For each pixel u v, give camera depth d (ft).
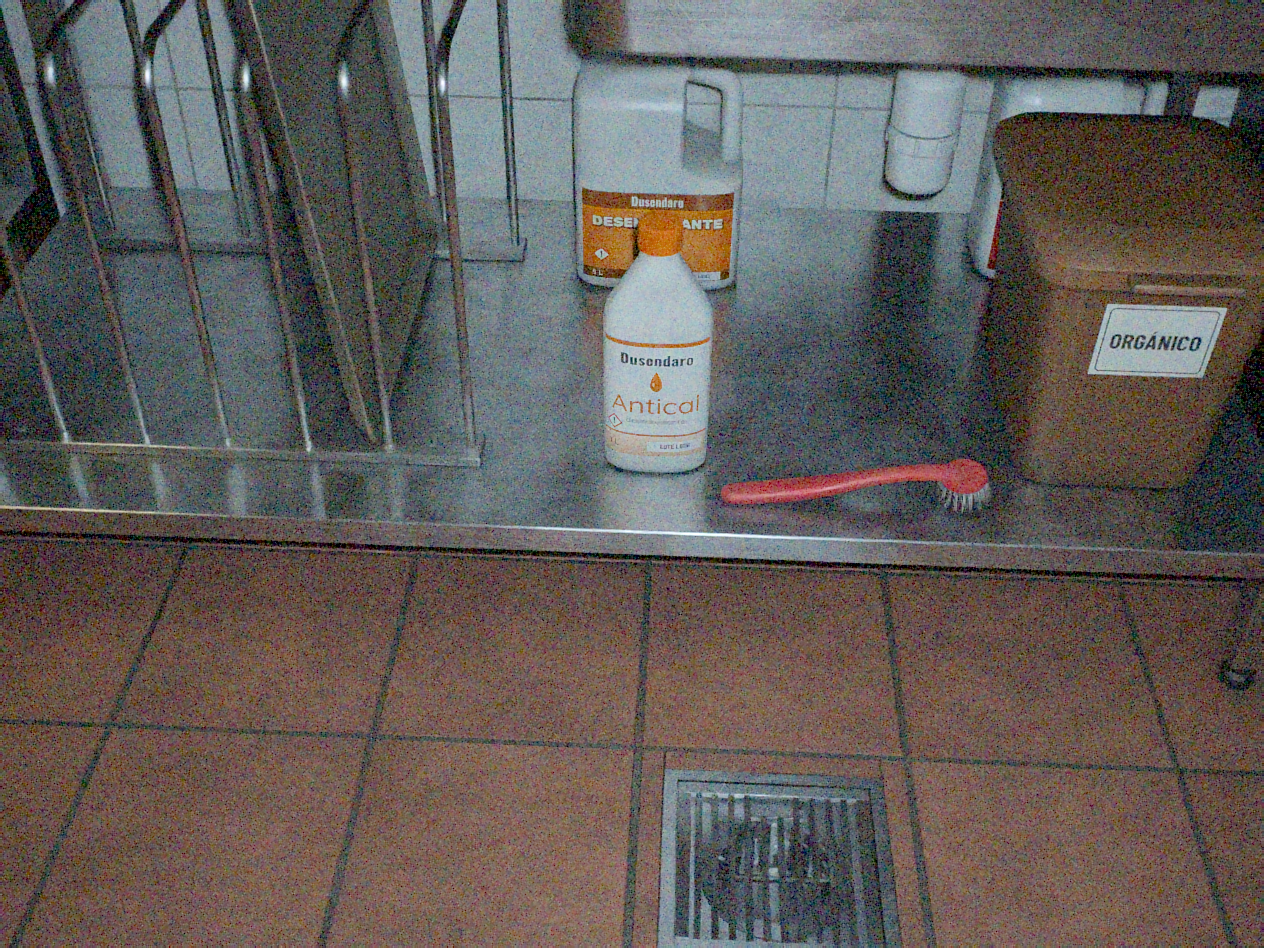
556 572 4.902
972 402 4.705
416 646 4.622
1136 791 4.198
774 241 5.512
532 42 5.426
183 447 4.409
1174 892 3.929
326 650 4.604
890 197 5.779
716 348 4.935
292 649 4.605
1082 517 4.258
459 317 4.110
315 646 4.617
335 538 4.258
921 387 4.768
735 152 5.035
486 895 3.897
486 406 4.657
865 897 3.908
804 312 5.120
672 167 4.893
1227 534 4.206
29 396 4.671
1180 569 4.187
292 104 3.963
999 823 4.103
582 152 4.904
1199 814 4.136
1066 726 4.390
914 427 4.595
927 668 4.572
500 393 4.714
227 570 4.891
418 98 5.594
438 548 4.990
